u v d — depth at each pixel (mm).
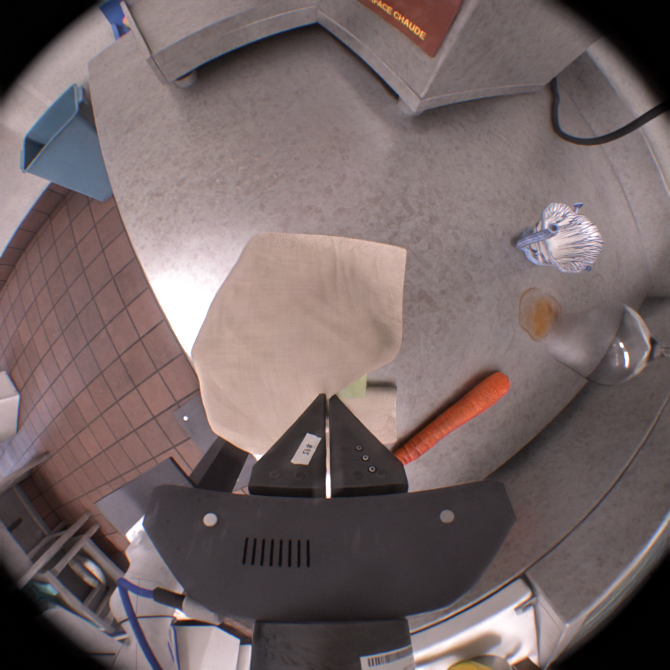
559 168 235
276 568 63
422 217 231
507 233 238
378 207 228
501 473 270
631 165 197
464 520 76
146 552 300
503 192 234
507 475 260
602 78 136
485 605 130
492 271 240
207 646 823
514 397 253
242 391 193
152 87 197
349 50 208
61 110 420
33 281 878
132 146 205
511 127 227
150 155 208
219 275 225
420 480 254
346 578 61
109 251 912
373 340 193
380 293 231
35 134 402
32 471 957
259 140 216
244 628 1149
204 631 967
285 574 62
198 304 226
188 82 195
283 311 209
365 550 70
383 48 151
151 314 951
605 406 223
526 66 132
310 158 221
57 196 807
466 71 138
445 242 235
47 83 287
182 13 134
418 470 253
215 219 221
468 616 128
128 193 211
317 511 85
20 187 555
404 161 226
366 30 143
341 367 172
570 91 213
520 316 246
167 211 216
